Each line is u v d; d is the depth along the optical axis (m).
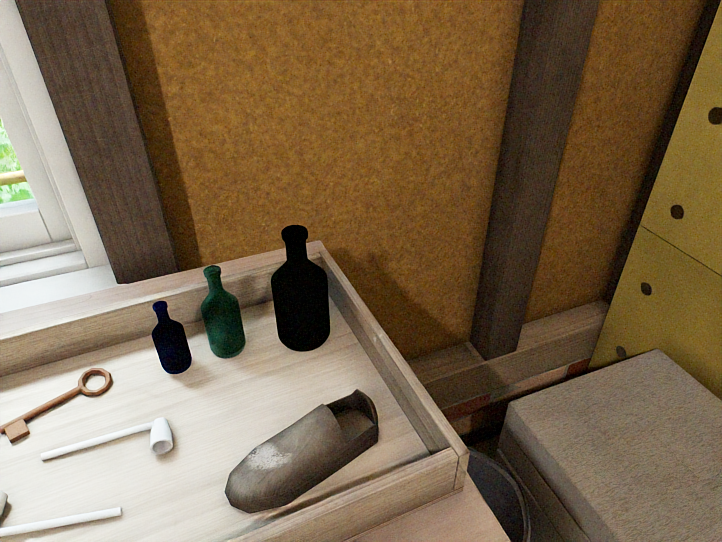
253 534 0.403
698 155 1.011
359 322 0.616
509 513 1.103
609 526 0.855
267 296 0.695
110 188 0.698
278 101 0.796
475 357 1.268
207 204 0.845
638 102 1.080
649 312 1.208
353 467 0.505
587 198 1.184
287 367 0.608
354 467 0.505
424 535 0.461
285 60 0.767
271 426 0.543
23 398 0.577
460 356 1.271
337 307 0.687
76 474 0.503
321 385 0.586
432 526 0.467
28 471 0.506
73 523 0.461
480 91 0.922
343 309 0.664
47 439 0.535
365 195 0.951
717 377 1.085
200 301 0.656
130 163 0.690
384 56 0.820
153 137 0.757
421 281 1.129
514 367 1.316
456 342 1.295
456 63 0.874
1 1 0.603
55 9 0.572
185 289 0.642
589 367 1.443
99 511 0.466
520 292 1.156
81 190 0.749
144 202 0.726
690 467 0.935
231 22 0.713
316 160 0.875
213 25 0.706
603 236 1.283
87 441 0.523
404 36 0.815
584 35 0.848
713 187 0.998
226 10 0.702
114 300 0.720
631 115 1.093
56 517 0.470
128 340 0.644
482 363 1.255
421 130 0.920
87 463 0.512
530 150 0.940
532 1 0.836
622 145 1.132
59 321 0.598
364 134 0.882
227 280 0.656
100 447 0.526
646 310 1.214
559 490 0.959
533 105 0.891
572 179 1.132
